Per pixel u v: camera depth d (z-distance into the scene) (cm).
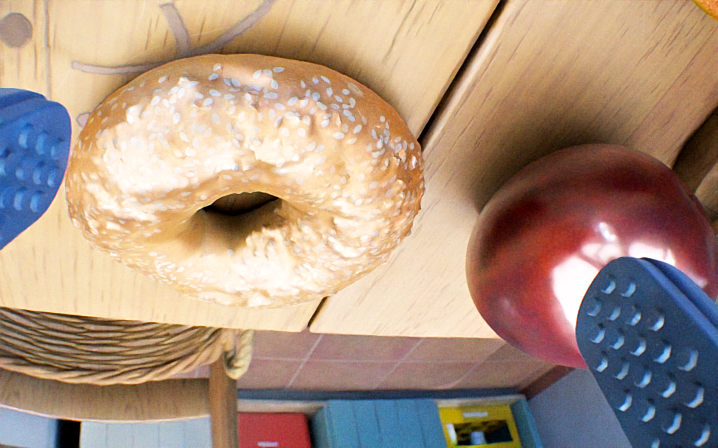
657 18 12.1
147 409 61.1
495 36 12.2
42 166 5.7
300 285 14.7
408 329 23.3
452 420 228.1
